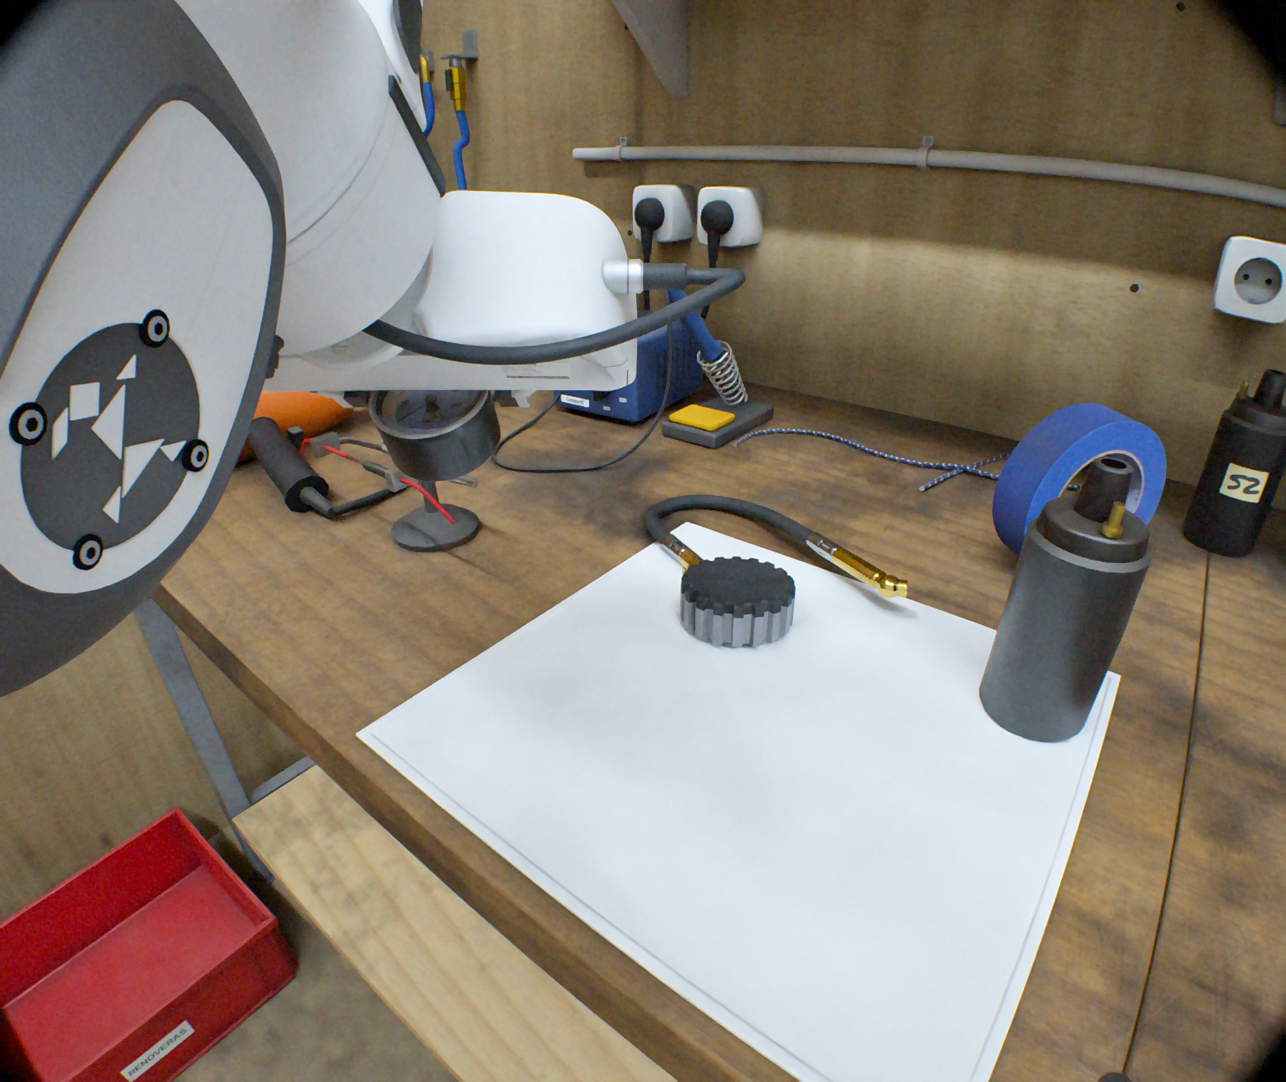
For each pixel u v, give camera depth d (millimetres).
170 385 98
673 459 695
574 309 226
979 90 623
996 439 733
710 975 256
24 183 67
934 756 349
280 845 1133
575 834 314
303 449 550
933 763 345
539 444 735
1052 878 284
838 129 723
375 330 209
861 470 665
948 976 251
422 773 345
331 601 484
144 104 77
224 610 475
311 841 1142
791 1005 245
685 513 592
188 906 1218
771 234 822
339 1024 1052
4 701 989
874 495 617
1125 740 355
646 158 867
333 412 747
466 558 532
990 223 668
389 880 1080
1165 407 631
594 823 319
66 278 74
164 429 100
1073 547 307
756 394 872
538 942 288
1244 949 247
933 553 529
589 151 913
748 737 364
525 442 741
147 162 81
